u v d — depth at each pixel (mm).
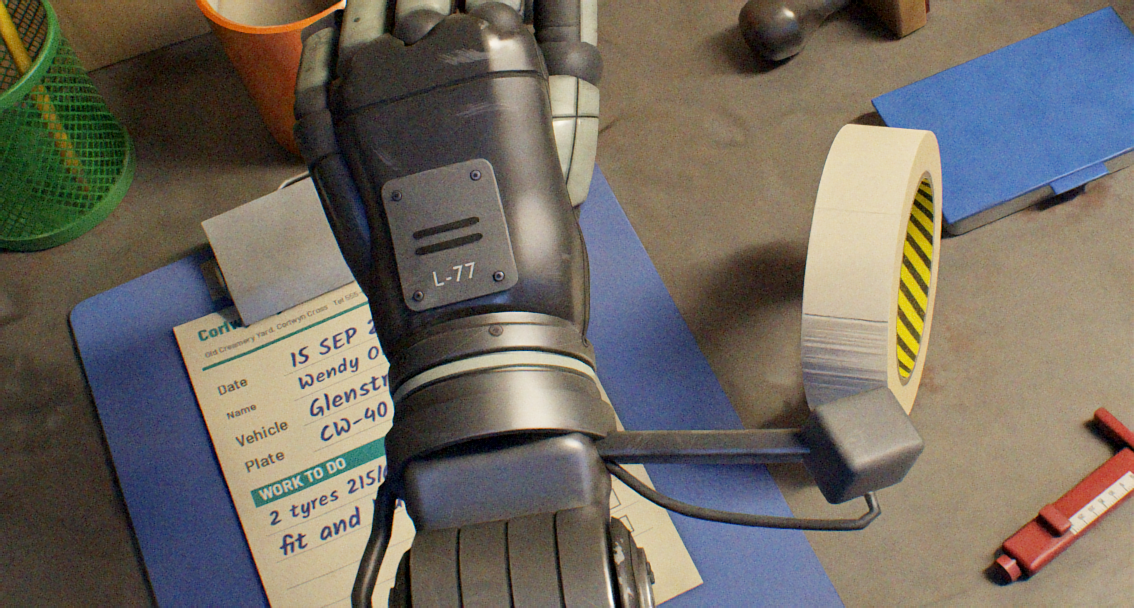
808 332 708
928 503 755
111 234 894
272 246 857
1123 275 805
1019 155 831
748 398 795
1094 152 826
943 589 732
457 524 564
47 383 848
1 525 806
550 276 587
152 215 897
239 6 889
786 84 891
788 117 879
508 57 595
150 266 879
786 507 759
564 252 592
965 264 819
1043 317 798
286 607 760
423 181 591
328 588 764
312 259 850
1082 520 732
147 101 941
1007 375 784
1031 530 733
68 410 837
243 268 852
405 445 567
